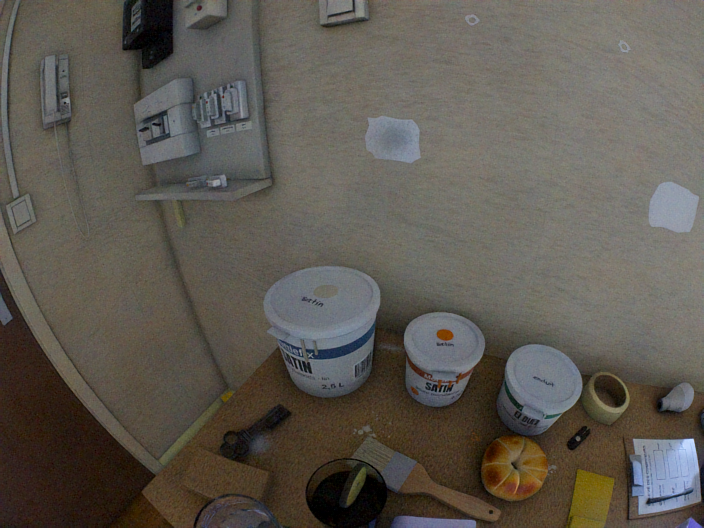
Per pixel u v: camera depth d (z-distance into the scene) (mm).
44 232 472
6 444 300
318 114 460
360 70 389
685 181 209
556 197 352
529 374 358
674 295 286
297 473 340
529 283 436
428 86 361
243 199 637
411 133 411
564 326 434
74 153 500
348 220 543
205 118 510
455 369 364
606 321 385
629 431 288
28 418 408
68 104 411
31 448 390
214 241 765
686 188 212
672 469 179
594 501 217
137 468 795
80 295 609
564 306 419
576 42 218
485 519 250
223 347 1072
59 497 430
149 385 875
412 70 357
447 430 386
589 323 405
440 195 442
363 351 432
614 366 406
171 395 975
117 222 693
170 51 472
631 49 170
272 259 688
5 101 229
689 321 276
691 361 288
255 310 828
